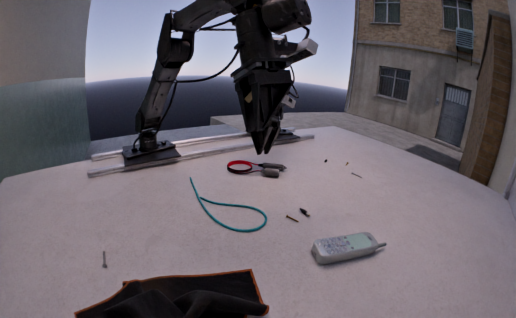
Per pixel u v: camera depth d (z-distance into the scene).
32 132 0.878
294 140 1.002
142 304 0.185
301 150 0.894
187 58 0.494
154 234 0.361
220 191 0.537
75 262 0.245
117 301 0.209
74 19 1.614
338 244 0.349
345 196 0.560
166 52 0.433
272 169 0.631
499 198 0.548
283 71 0.326
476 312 0.165
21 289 0.136
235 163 0.701
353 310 0.242
